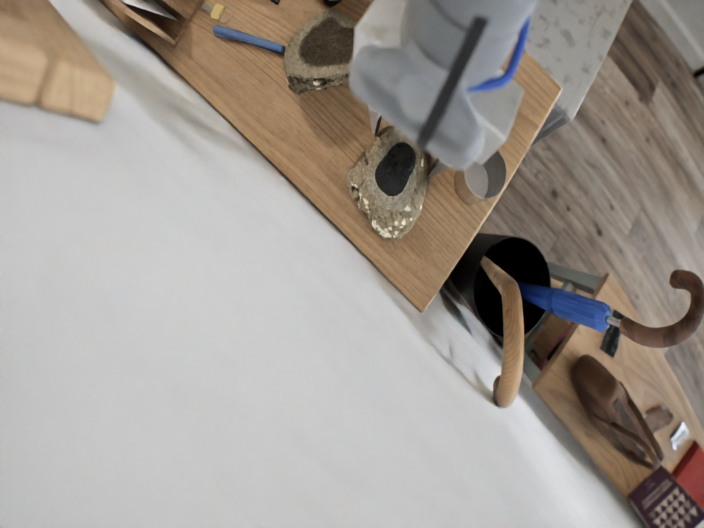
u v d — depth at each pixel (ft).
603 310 1.371
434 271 1.299
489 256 3.617
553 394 2.176
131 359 0.227
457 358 1.239
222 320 0.362
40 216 0.233
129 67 0.895
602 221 3.245
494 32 0.446
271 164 1.447
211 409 0.256
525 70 1.124
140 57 1.159
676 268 2.970
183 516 0.170
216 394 0.273
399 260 1.329
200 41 1.452
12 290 0.167
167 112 0.831
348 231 1.367
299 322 0.504
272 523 0.213
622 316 1.964
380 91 0.560
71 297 0.214
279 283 0.558
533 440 1.164
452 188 1.251
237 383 0.305
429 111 0.549
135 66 0.968
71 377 0.172
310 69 1.130
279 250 0.681
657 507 1.673
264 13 1.360
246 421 0.276
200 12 1.439
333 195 1.368
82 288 0.229
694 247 2.851
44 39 0.314
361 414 0.429
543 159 3.378
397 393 0.568
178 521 0.165
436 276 1.299
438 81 0.558
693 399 2.962
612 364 2.029
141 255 0.327
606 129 3.110
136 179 0.434
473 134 0.547
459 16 0.443
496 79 0.572
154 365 0.242
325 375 0.441
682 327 0.841
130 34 1.463
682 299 2.966
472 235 1.250
